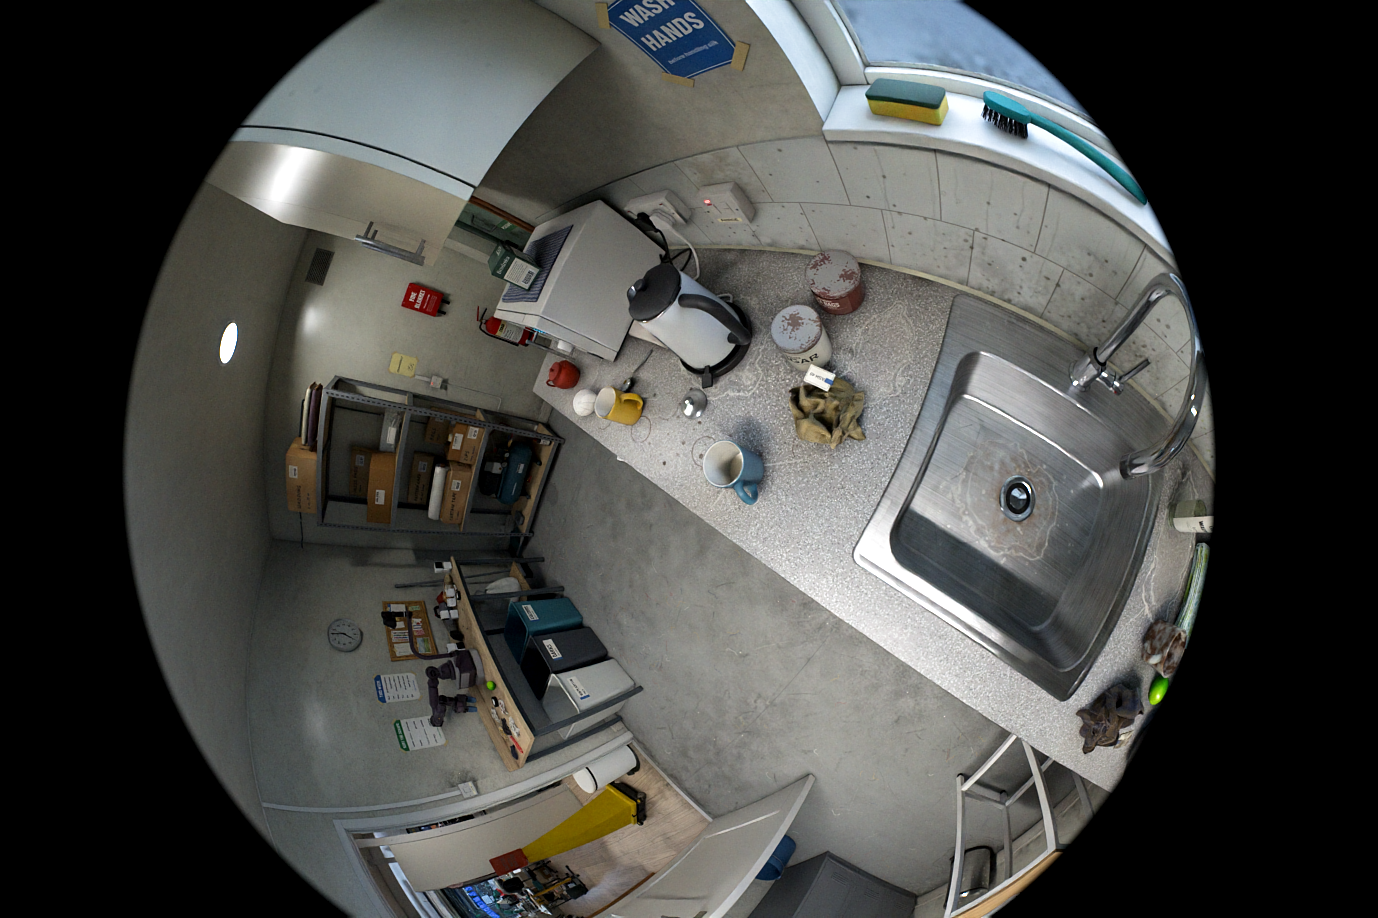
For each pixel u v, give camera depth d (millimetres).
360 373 1567
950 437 485
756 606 1444
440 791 829
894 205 295
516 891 1638
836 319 507
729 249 679
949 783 605
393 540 2217
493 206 792
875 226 364
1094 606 164
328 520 1684
